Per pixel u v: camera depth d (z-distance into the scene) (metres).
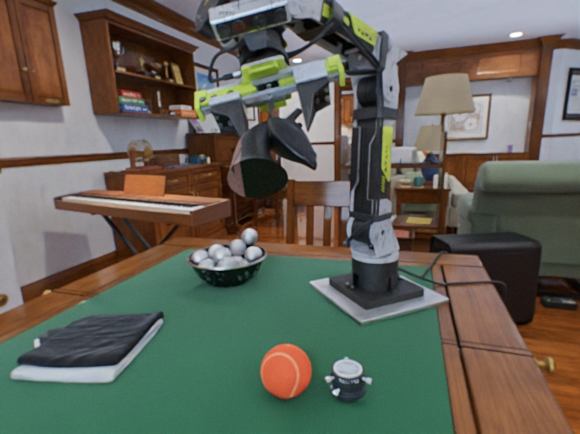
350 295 0.720
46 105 2.622
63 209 2.532
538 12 4.311
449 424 0.419
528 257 1.986
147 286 0.850
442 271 0.907
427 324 0.639
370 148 0.664
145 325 0.624
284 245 1.141
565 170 2.027
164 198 2.236
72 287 0.860
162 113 3.508
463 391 0.472
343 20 0.537
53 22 2.554
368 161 0.677
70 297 0.804
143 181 2.416
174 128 4.055
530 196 2.200
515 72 5.730
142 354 0.577
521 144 6.144
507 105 6.083
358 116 0.674
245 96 0.451
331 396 0.469
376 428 0.416
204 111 0.456
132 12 3.403
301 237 4.099
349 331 0.624
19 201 2.495
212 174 3.964
